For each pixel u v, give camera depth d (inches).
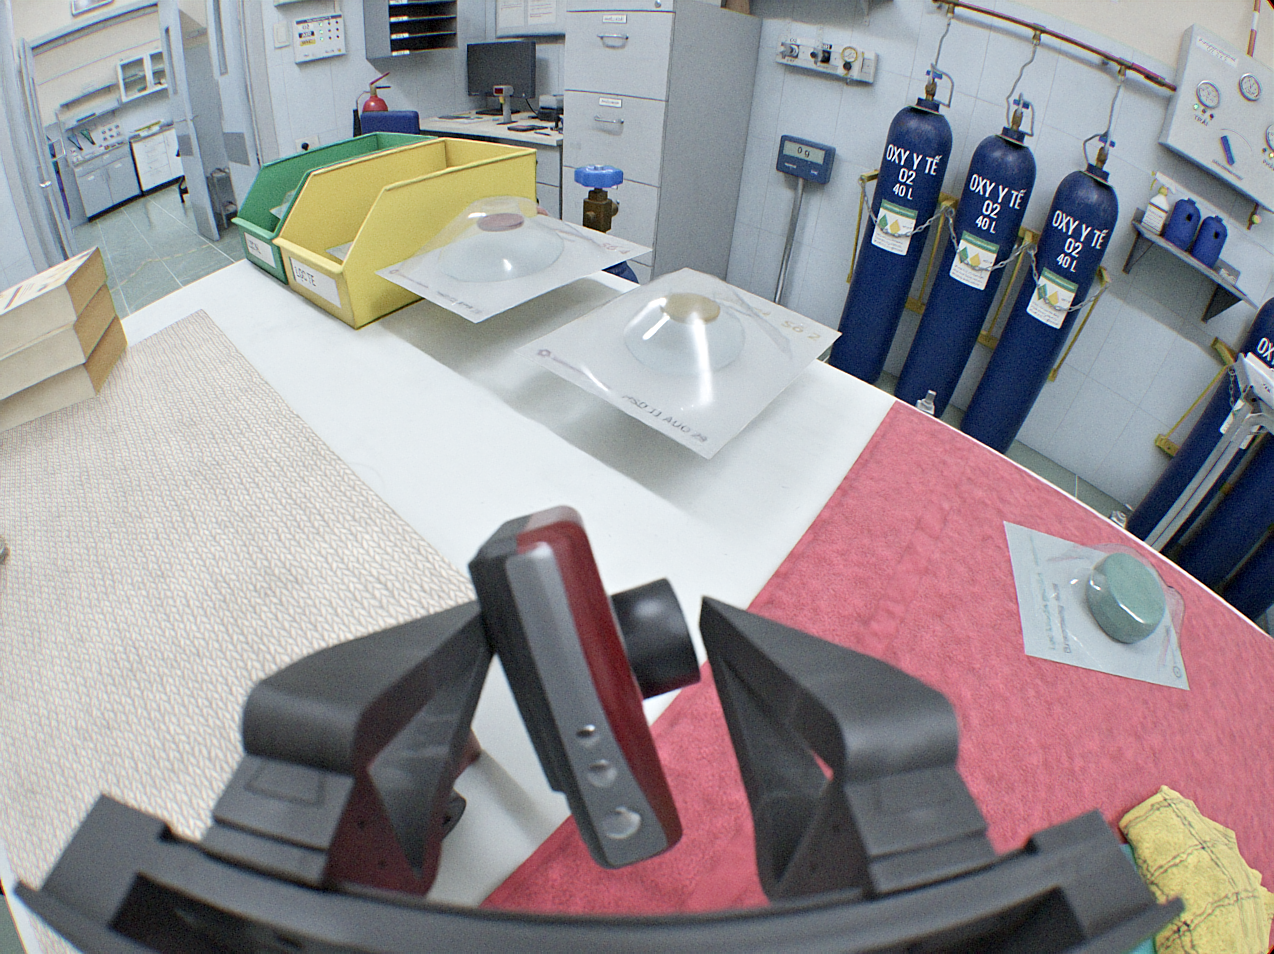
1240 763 6.89
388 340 18.13
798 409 16.29
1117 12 32.84
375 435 14.45
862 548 12.21
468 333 18.55
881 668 3.29
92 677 8.07
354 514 12.19
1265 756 6.73
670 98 61.37
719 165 77.84
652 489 13.51
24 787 5.75
